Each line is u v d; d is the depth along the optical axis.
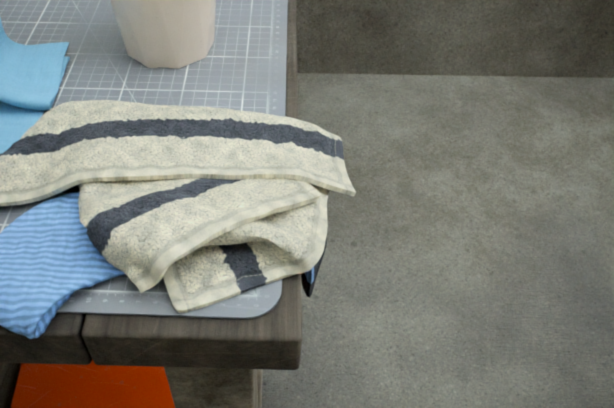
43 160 0.412
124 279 0.364
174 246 0.337
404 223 1.445
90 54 0.523
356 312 1.279
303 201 0.387
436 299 1.301
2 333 0.344
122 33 0.500
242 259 0.365
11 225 0.382
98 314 0.351
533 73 1.829
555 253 1.384
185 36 0.486
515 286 1.324
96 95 0.485
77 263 0.361
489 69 1.822
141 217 0.351
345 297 1.305
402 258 1.375
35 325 0.331
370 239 1.412
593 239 1.412
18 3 0.581
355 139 1.647
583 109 1.733
